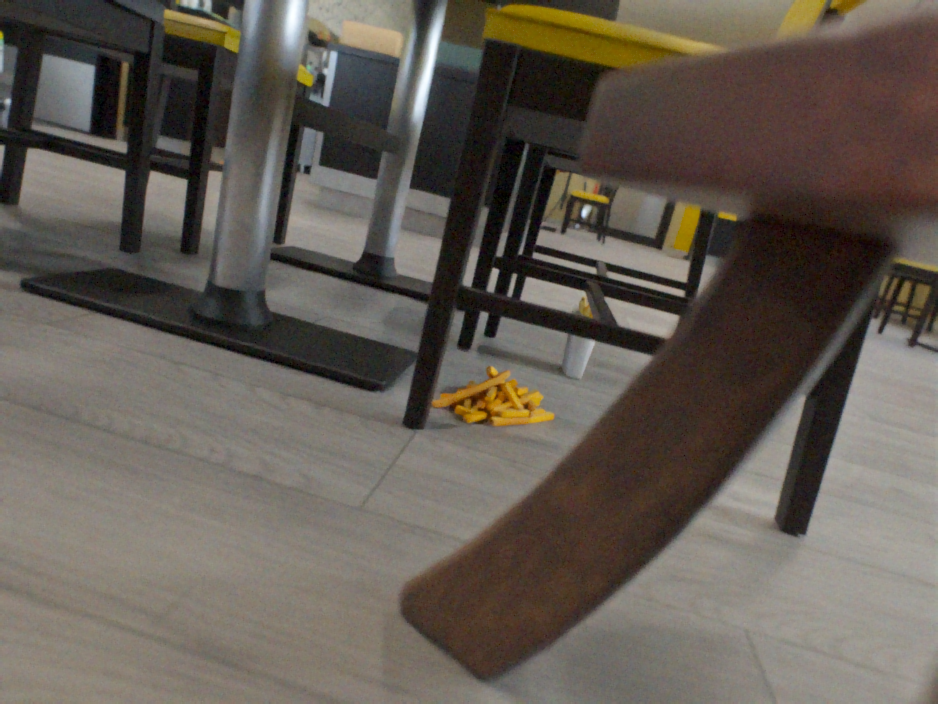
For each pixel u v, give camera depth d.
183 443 0.562
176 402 0.637
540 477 0.672
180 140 4.200
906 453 1.146
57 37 1.258
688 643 0.458
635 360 1.366
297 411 0.687
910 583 0.638
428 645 0.393
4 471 0.461
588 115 0.617
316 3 6.347
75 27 0.944
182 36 1.216
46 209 1.423
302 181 4.728
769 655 0.467
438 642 0.391
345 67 2.875
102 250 1.178
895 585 0.626
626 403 0.304
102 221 1.443
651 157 0.237
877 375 2.036
